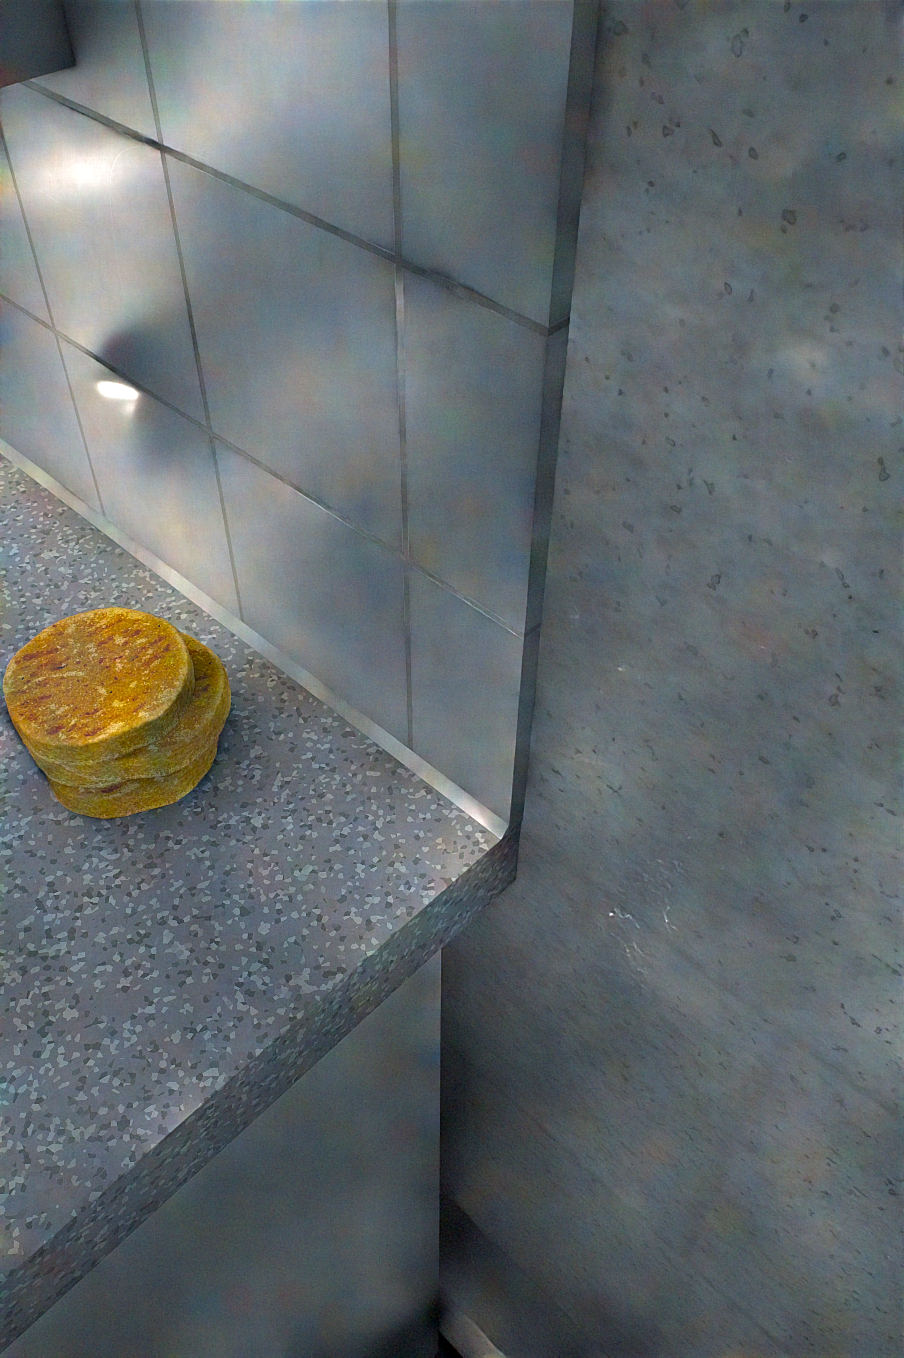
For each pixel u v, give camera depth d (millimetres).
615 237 251
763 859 331
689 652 306
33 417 523
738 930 359
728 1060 407
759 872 336
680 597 297
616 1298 635
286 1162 478
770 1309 496
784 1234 449
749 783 317
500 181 253
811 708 285
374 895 395
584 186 249
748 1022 384
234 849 407
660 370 261
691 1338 584
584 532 310
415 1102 565
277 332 347
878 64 193
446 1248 849
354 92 270
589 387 280
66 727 390
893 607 251
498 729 379
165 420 431
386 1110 539
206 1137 359
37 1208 323
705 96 218
